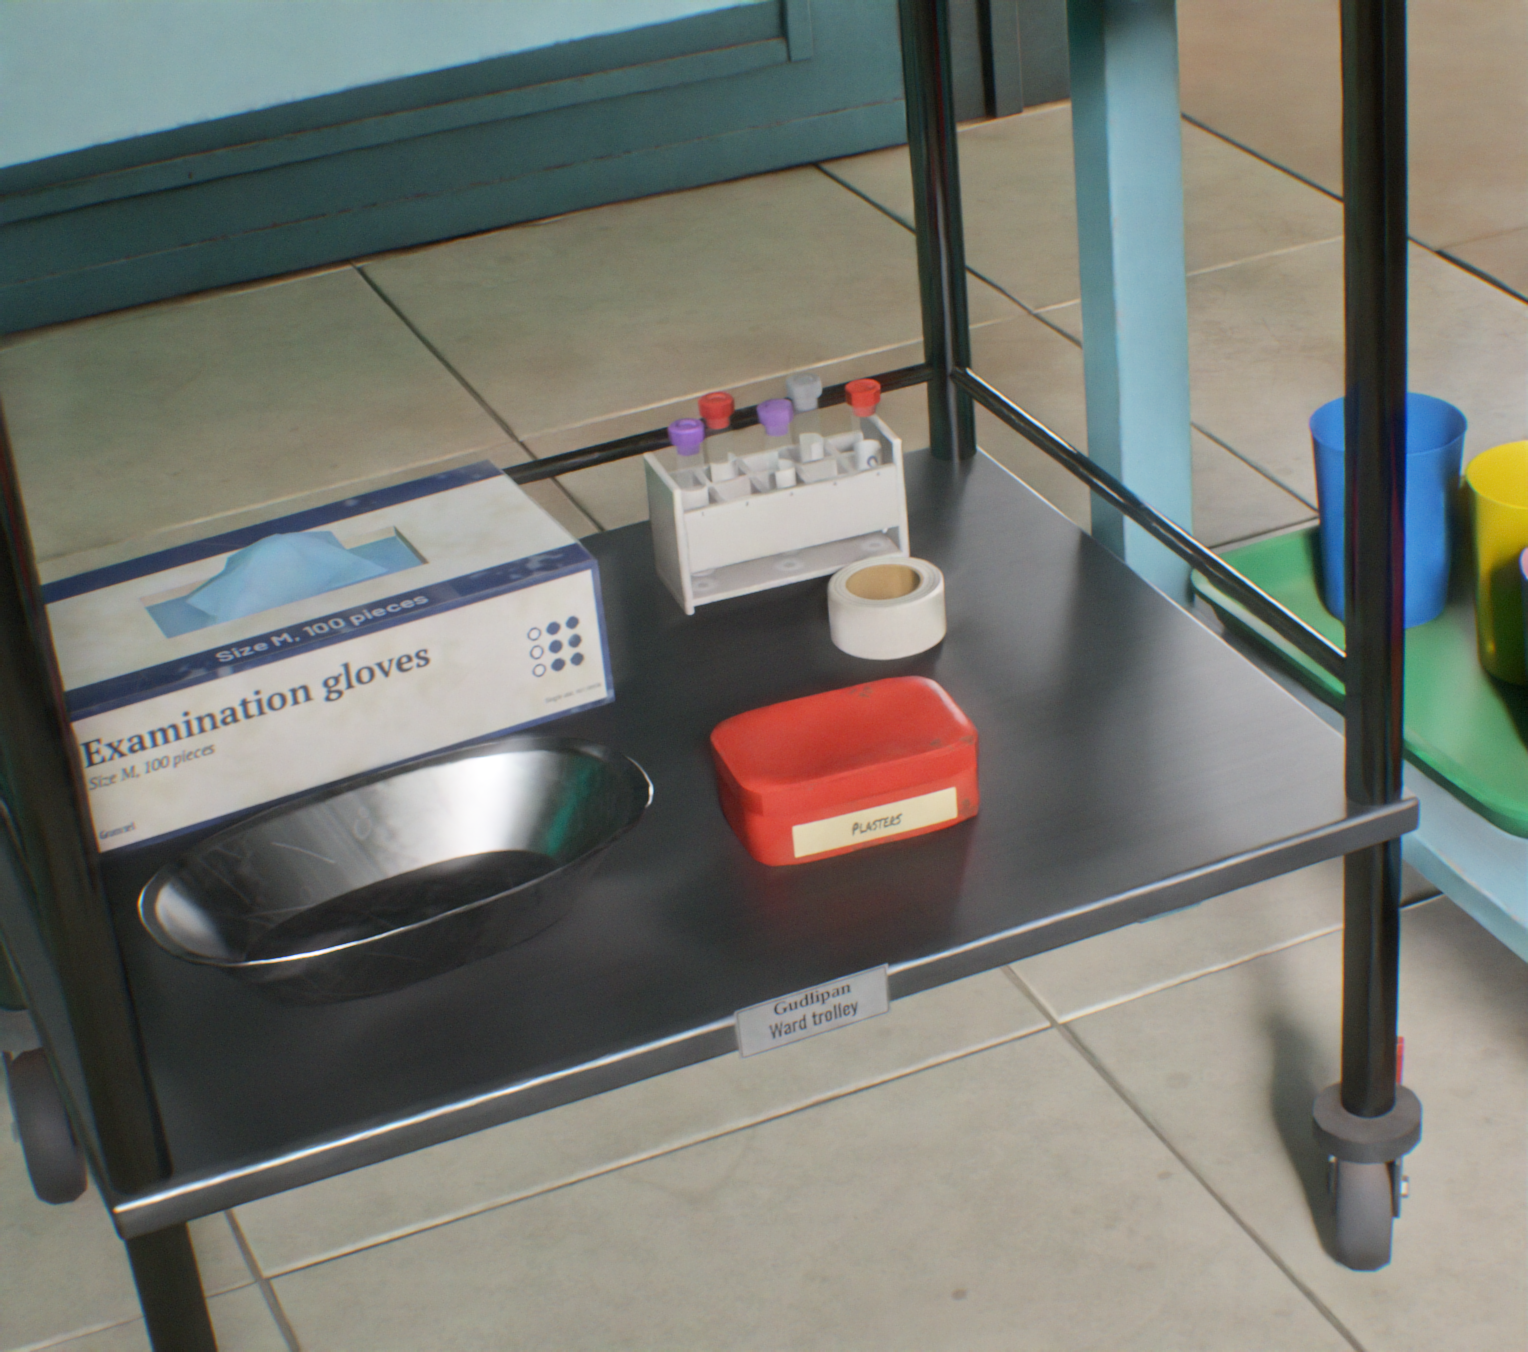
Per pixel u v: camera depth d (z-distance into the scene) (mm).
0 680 954
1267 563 1505
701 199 2584
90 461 2221
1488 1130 1415
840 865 1198
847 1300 1353
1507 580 1380
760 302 2372
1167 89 1386
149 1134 1042
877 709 1231
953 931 1152
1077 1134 1442
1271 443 2079
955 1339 1324
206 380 2334
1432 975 1528
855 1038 1525
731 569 1411
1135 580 1384
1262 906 1595
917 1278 1362
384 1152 1079
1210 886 1180
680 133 2565
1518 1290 1316
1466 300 2268
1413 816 1207
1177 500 1484
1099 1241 1373
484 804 1224
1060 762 1252
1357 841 1201
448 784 1221
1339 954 1551
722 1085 1500
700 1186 1432
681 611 1394
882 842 1207
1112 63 1370
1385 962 1238
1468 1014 1496
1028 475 2066
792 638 1363
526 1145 1471
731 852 1213
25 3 881
